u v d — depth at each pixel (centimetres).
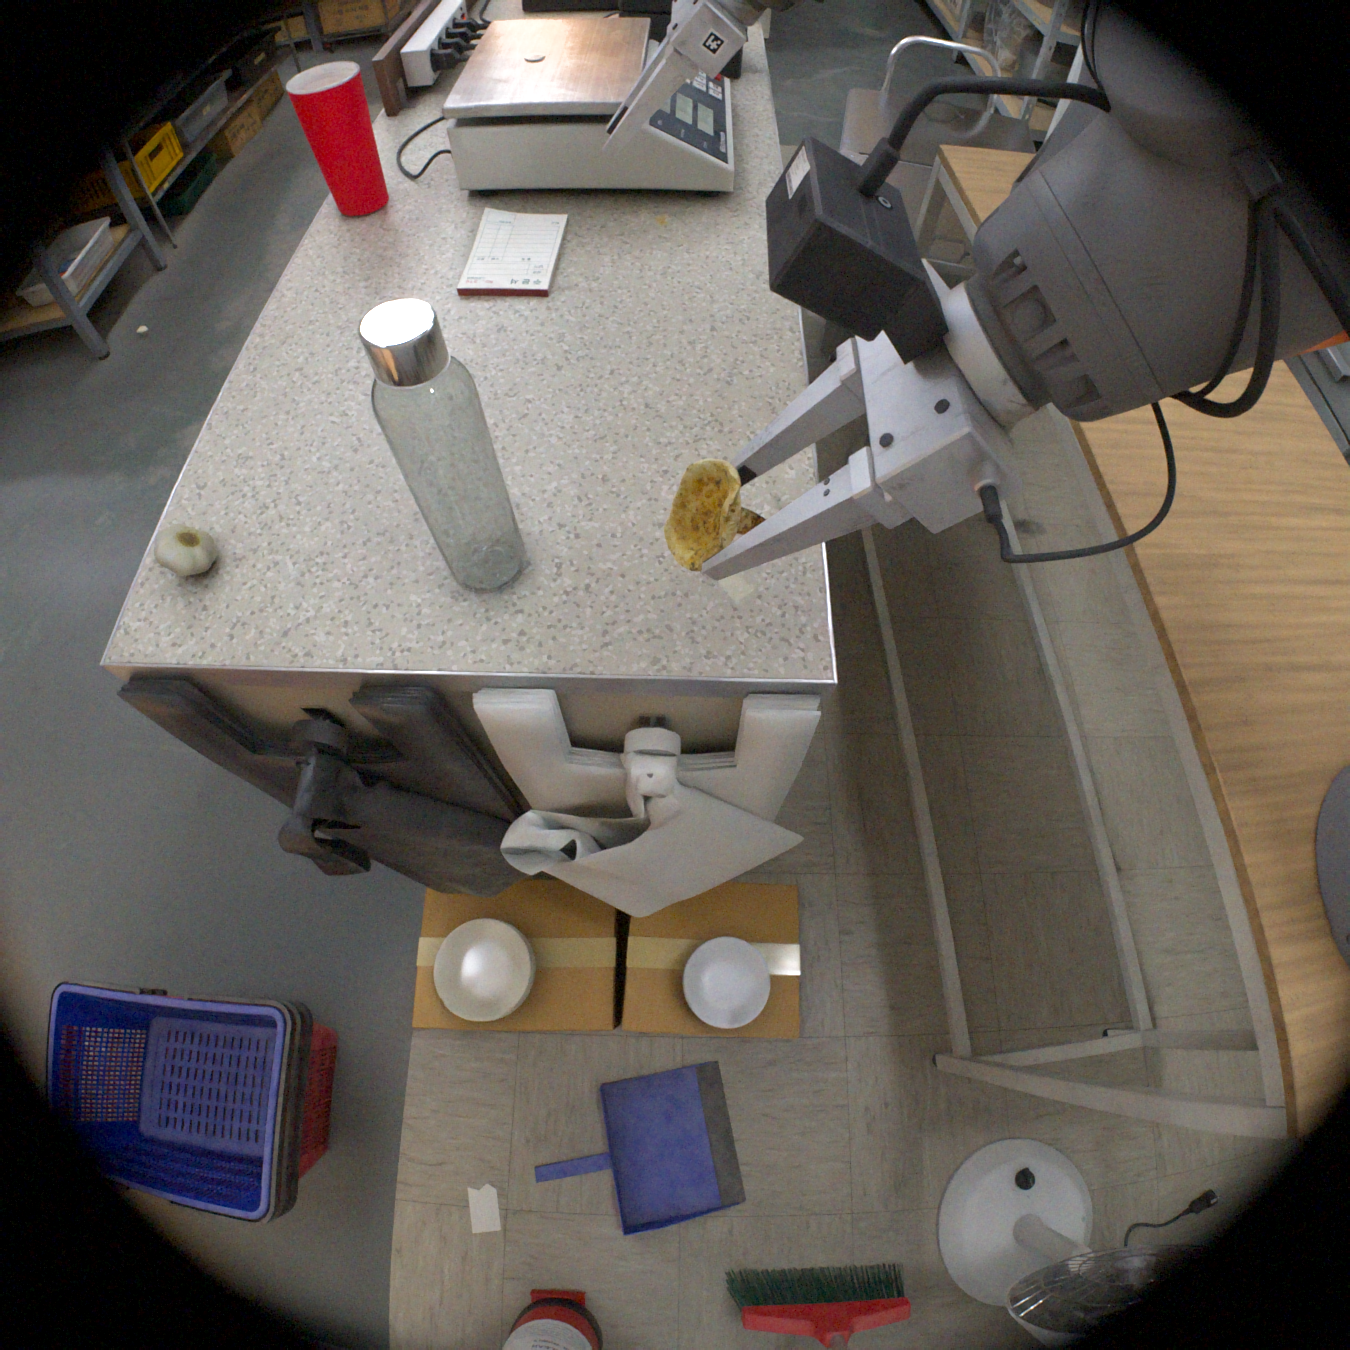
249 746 62.7
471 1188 108.2
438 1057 117.7
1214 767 54.7
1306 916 48.8
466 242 75.7
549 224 76.0
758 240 76.8
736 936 110.3
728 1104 115.9
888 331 26.4
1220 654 59.4
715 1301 101.4
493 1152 111.1
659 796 59.8
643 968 107.8
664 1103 115.4
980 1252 101.4
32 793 135.4
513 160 75.4
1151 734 149.4
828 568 167.0
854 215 21.9
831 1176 110.8
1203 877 134.9
